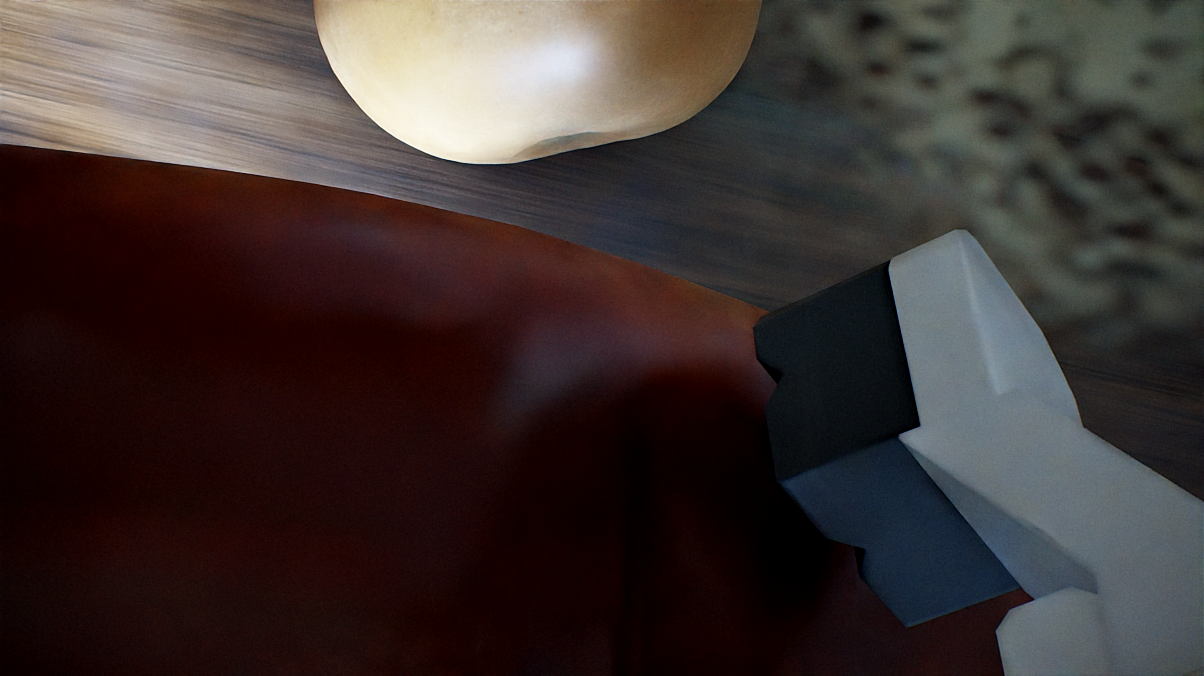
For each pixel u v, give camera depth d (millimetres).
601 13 374
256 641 154
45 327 154
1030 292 453
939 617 179
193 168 169
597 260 177
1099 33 448
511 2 373
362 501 157
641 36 377
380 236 167
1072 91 449
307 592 155
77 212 160
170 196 163
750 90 444
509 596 160
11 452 152
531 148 403
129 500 153
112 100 435
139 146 437
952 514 161
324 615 155
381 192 441
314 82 438
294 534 155
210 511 154
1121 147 451
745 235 447
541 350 166
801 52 444
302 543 155
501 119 386
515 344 165
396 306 162
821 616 172
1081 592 139
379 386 159
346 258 164
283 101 438
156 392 154
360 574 156
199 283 158
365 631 156
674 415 174
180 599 153
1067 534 142
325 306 160
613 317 172
